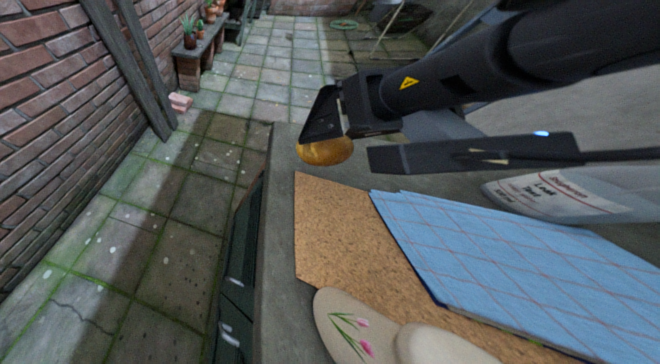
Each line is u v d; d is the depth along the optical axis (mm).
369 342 180
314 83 2166
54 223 997
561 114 426
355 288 259
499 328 252
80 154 1018
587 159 139
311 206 326
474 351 149
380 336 176
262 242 301
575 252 298
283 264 273
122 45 1006
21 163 775
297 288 257
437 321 251
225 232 1078
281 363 221
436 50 1893
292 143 428
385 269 275
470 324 253
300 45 2861
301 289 257
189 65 1787
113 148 1261
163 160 1414
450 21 2511
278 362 221
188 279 937
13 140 732
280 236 296
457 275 271
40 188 878
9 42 671
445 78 174
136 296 900
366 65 2394
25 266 940
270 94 2027
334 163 278
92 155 1100
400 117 206
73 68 864
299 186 351
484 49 156
